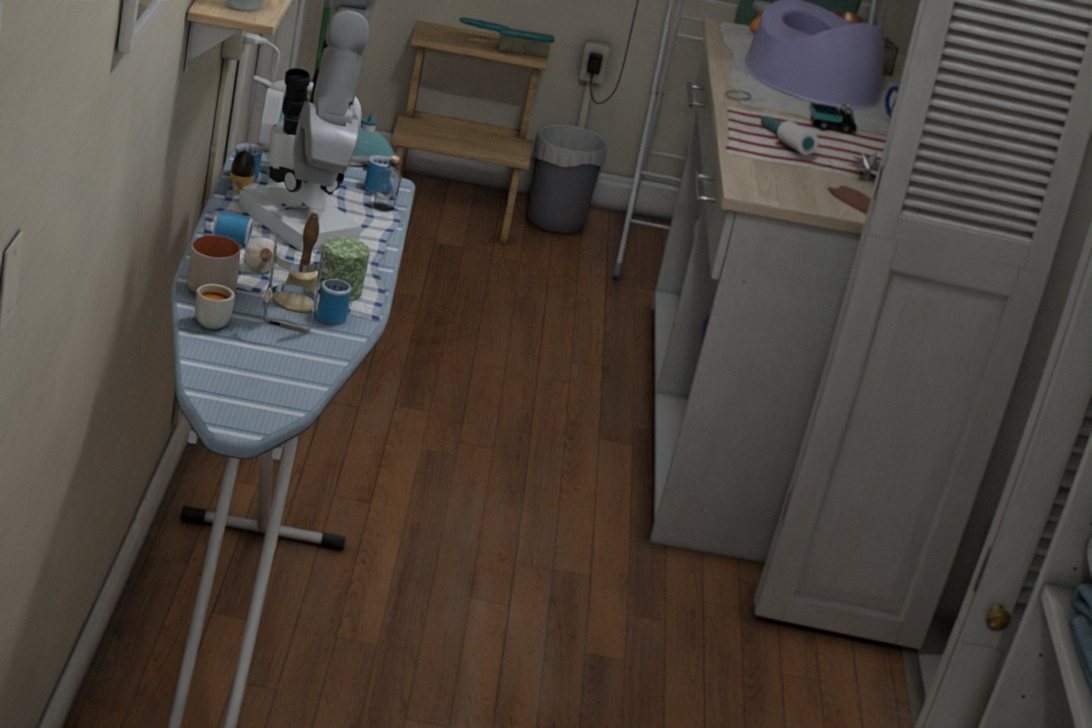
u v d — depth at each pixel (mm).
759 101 4581
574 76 5977
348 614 3953
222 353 3095
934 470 3821
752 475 4201
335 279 3243
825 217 3974
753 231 4026
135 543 3995
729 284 4074
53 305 2816
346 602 3992
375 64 6105
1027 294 3653
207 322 3150
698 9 5823
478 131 5866
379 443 4610
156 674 3702
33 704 3277
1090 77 3492
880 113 4606
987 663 2441
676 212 5325
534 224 5890
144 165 3346
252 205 3576
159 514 4231
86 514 3440
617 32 5903
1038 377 3852
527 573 4151
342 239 3334
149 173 3407
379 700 3692
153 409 4003
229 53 3983
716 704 3754
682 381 4823
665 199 6017
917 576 3899
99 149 2935
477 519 4338
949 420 3779
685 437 4207
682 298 4754
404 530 4269
